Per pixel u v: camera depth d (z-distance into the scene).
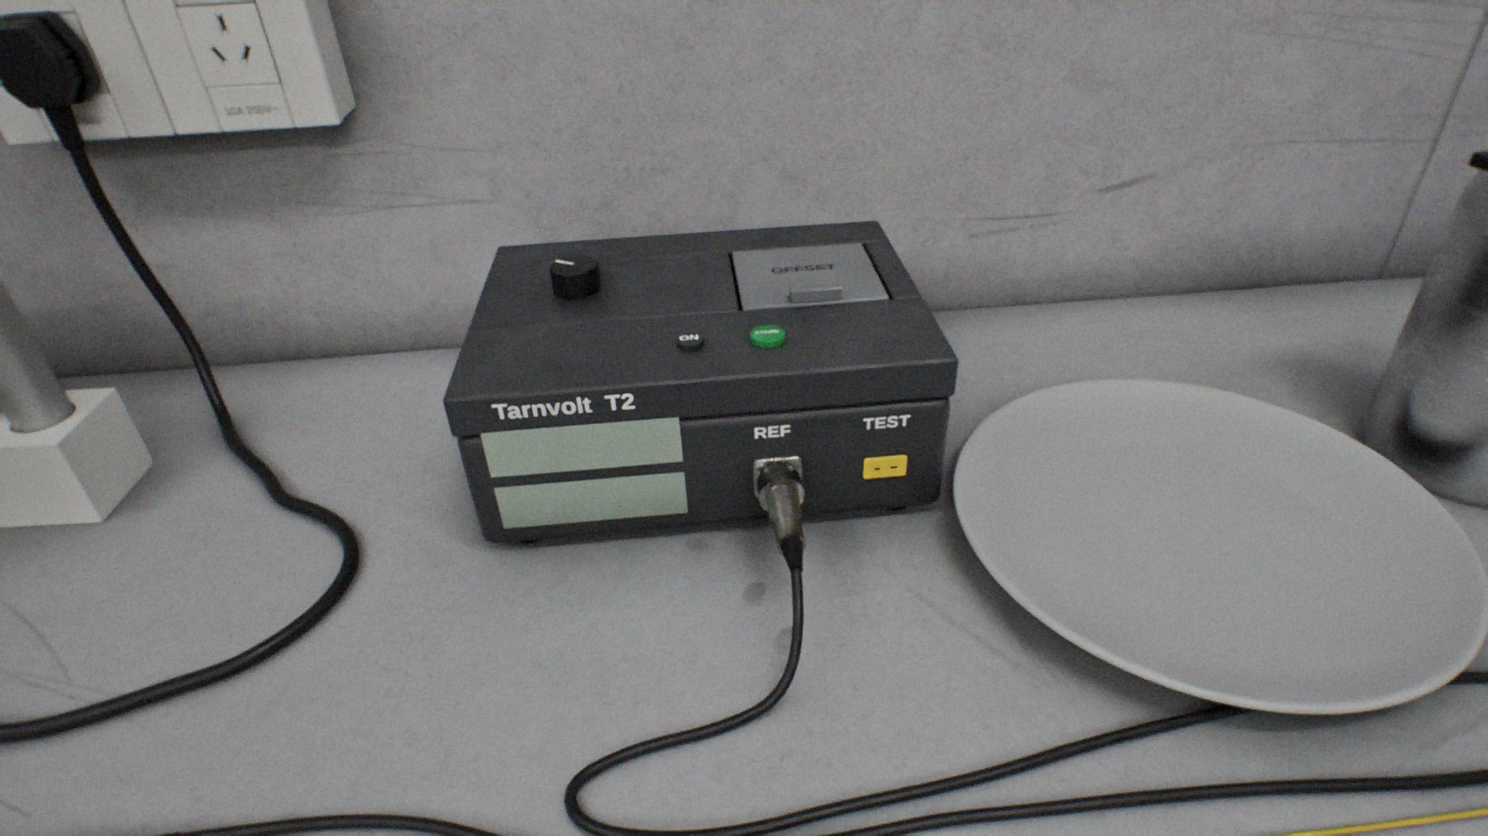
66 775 0.318
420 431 0.497
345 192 0.518
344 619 0.379
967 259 0.585
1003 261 0.588
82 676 0.357
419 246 0.541
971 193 0.558
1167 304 0.597
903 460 0.398
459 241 0.542
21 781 0.317
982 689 0.338
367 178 0.515
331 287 0.550
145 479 0.467
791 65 0.503
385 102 0.492
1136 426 0.462
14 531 0.434
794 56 0.501
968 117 0.531
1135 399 0.475
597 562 0.404
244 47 0.437
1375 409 0.448
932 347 0.381
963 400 0.506
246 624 0.378
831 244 0.478
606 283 0.444
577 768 0.315
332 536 0.424
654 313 0.415
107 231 0.516
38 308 0.539
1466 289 0.386
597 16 0.478
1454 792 0.296
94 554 0.418
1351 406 0.489
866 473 0.400
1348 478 0.417
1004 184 0.557
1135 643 0.338
